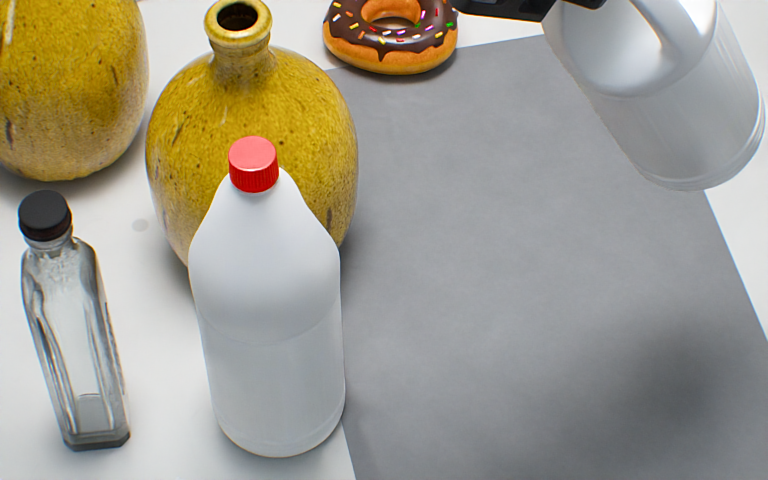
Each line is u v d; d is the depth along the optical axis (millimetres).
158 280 1212
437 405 1148
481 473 1116
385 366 1167
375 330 1186
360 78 1330
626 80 883
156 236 1236
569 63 881
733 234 1237
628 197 1257
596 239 1234
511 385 1158
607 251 1227
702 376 1161
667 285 1208
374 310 1196
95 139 1216
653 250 1228
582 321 1190
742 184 1265
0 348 1176
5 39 1157
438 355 1173
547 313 1194
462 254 1226
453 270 1217
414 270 1217
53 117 1183
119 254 1227
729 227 1241
